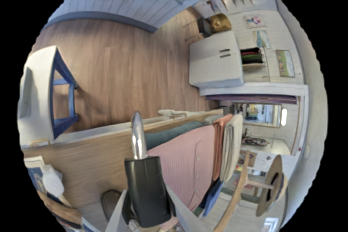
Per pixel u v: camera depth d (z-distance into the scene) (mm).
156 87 1162
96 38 586
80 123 606
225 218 165
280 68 1303
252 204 1095
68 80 346
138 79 983
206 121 413
